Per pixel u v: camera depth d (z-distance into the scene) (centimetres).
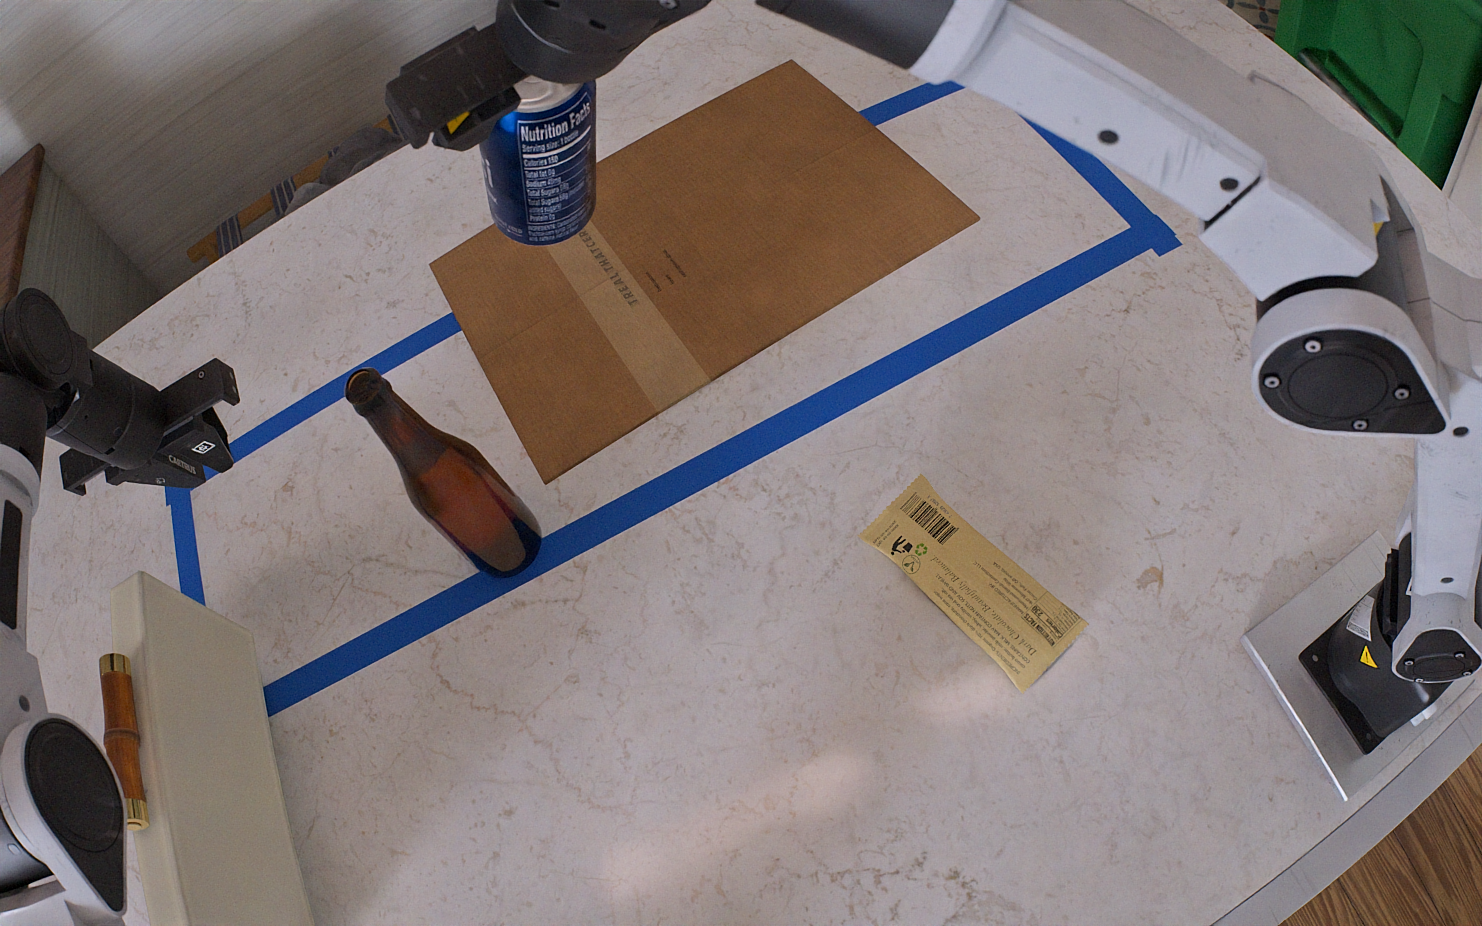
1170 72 23.5
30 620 81.3
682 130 92.6
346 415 84.0
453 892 60.6
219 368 53.4
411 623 72.0
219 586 77.7
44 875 27.4
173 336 96.5
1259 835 51.3
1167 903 50.9
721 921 56.6
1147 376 69.4
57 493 89.3
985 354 73.3
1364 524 59.5
